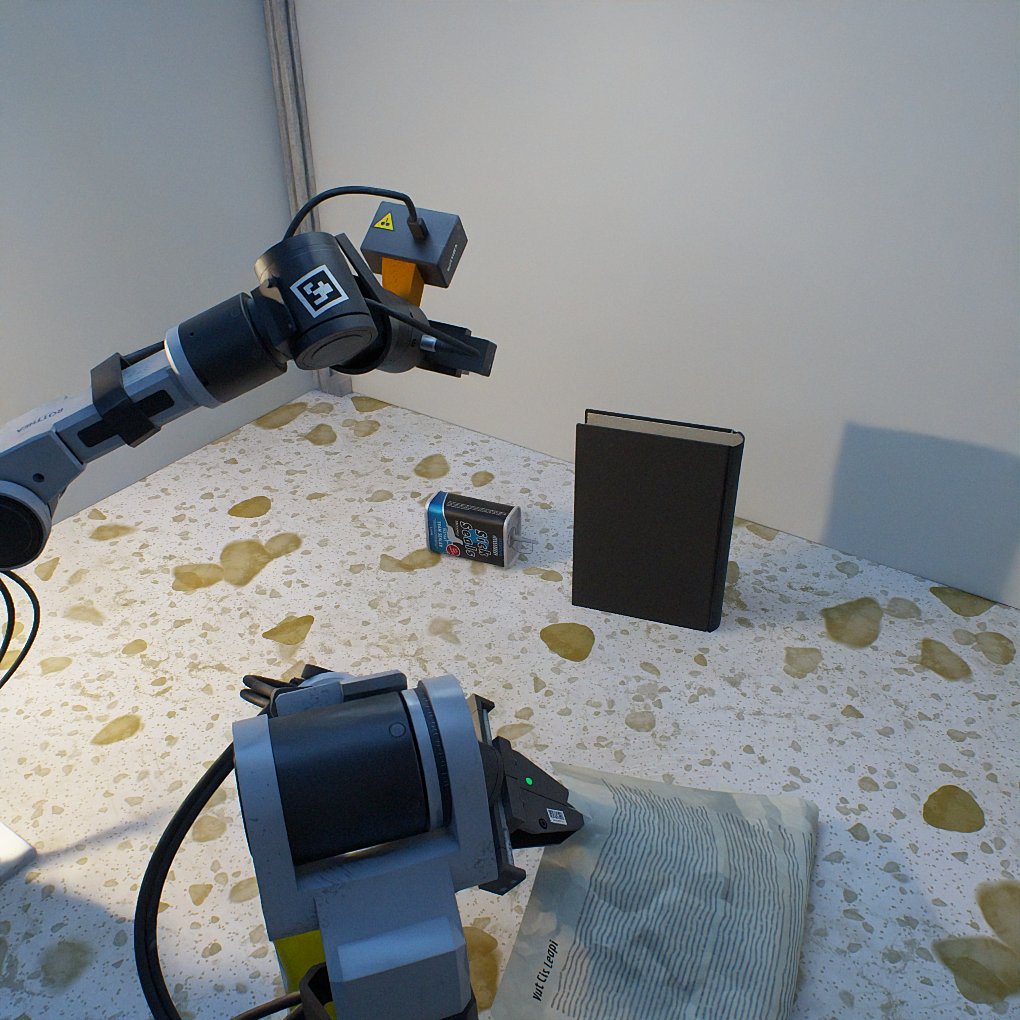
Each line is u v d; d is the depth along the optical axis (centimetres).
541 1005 74.6
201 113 131.5
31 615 116.3
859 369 112.4
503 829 69.0
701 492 102.8
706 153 111.2
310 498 136.7
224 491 138.6
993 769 94.6
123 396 64.6
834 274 109.1
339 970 37.1
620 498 106.5
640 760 96.2
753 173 109.2
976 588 116.3
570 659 108.5
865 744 97.5
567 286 130.1
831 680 105.1
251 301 64.8
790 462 122.9
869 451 116.2
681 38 107.1
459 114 127.6
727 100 107.2
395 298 72.2
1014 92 91.8
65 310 124.1
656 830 77.4
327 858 41.2
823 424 118.0
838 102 100.9
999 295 100.4
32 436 64.7
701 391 125.6
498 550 120.4
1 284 116.5
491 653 109.5
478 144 128.0
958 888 83.8
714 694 103.6
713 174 111.9
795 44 100.8
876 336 109.6
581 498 108.1
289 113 140.2
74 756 97.8
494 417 148.3
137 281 131.3
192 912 83.0
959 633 111.1
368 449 147.8
